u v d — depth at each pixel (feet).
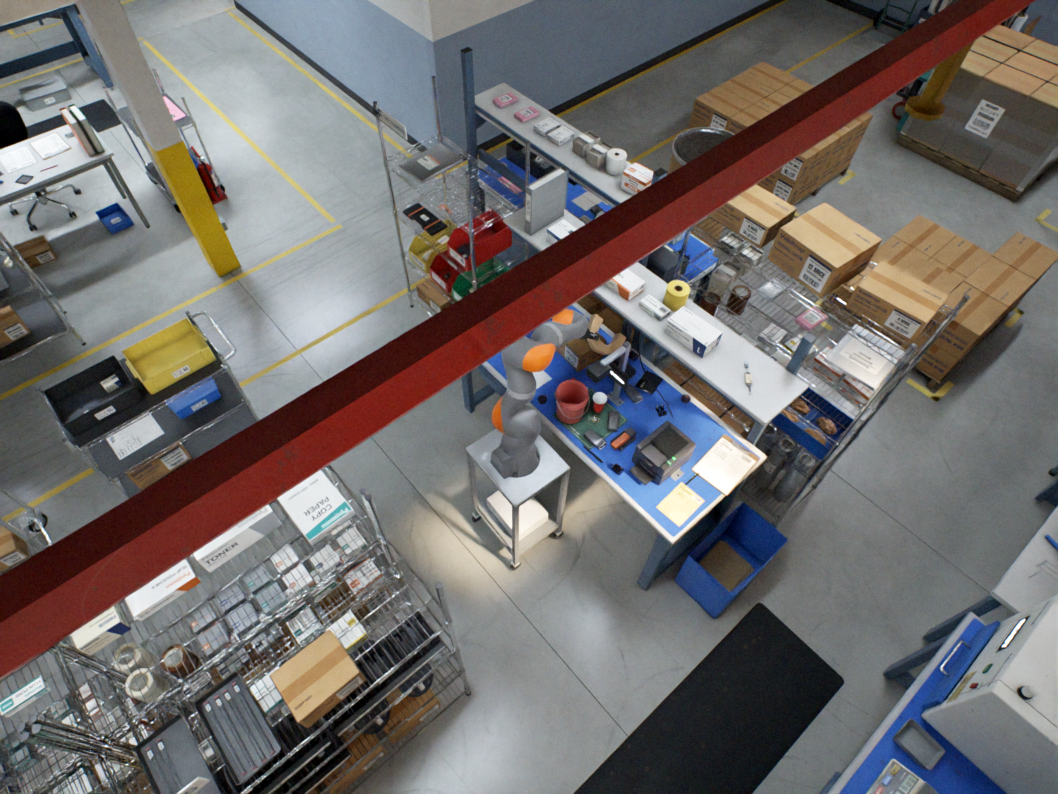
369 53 20.592
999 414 15.499
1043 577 10.571
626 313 10.725
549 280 1.313
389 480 14.527
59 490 14.393
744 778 11.196
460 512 14.080
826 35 25.723
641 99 23.185
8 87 23.733
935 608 12.883
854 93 1.713
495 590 13.104
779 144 1.598
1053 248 18.752
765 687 12.027
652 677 12.161
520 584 13.174
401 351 1.206
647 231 1.428
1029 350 16.610
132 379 11.992
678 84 23.735
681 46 24.806
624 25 22.066
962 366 16.322
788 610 12.866
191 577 8.465
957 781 8.698
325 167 20.994
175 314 17.377
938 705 8.827
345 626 9.351
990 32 20.202
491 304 1.273
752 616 12.768
